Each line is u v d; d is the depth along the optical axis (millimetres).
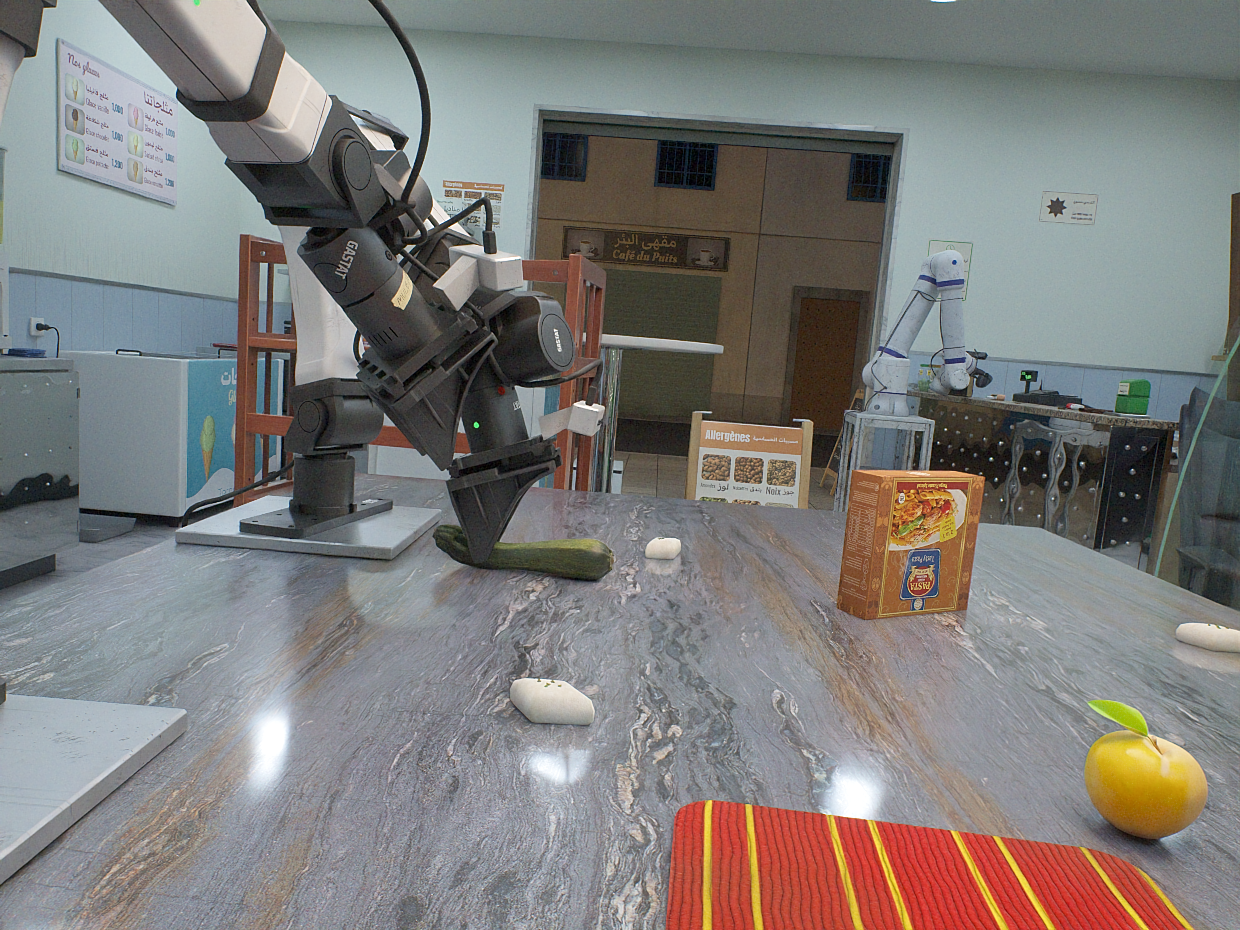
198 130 5331
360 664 569
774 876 362
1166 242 5628
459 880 349
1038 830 424
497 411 799
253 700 501
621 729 501
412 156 5811
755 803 428
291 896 331
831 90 5621
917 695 591
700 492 3150
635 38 5572
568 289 1533
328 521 888
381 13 487
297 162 557
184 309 5342
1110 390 5760
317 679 539
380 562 829
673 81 5665
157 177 4922
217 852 354
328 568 793
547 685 508
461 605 713
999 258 5694
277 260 1613
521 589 774
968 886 366
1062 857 394
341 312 900
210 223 5559
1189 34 4849
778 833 396
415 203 639
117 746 409
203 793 398
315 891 335
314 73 5779
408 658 586
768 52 5613
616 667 600
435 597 730
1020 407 3790
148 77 4790
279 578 750
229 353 5410
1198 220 5601
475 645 621
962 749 510
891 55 5519
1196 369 5715
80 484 4279
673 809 416
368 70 5758
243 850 357
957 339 4277
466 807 404
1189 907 369
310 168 559
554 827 393
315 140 559
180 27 466
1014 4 4642
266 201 608
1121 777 412
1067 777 484
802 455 3145
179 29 467
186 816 378
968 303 5739
